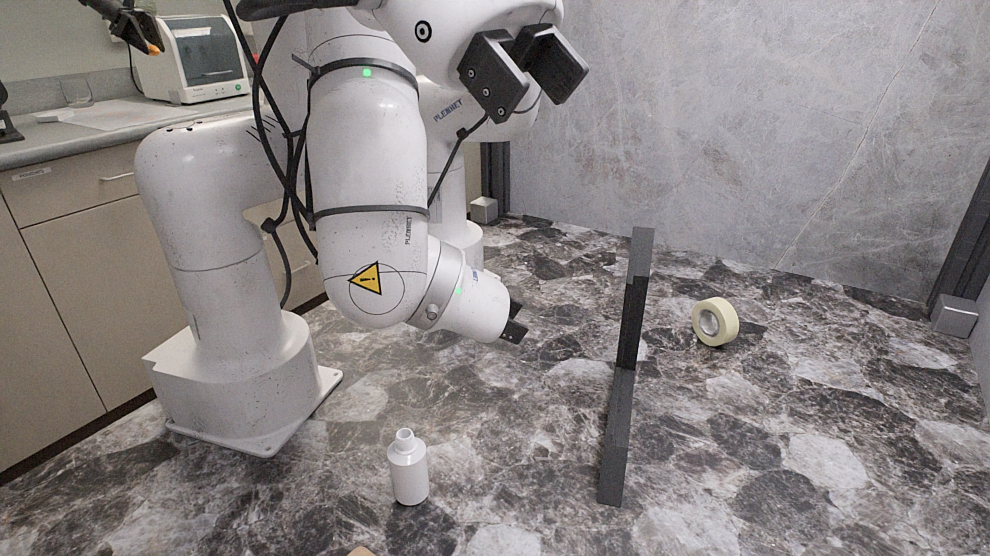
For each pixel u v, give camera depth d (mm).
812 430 494
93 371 1499
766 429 497
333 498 436
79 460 474
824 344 615
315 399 531
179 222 401
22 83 1623
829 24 626
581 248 859
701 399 536
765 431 495
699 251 838
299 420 510
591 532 405
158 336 1640
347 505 430
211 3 2070
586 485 445
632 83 785
